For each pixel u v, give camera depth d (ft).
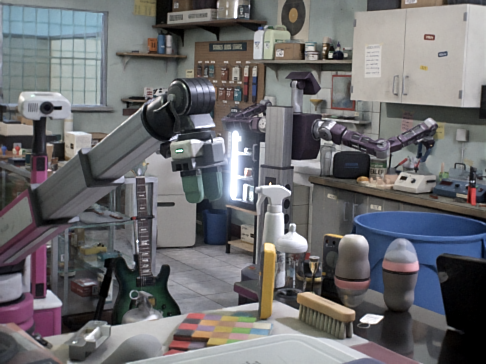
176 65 25.217
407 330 4.979
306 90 15.032
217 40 23.034
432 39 14.742
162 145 4.866
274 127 14.526
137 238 12.105
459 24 14.194
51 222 5.872
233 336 4.433
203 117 4.623
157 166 20.343
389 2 15.955
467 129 15.405
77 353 4.146
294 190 19.312
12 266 6.836
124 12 24.005
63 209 5.690
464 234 12.179
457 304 4.914
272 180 14.550
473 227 12.014
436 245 10.638
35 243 6.272
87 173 5.313
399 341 4.761
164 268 11.977
